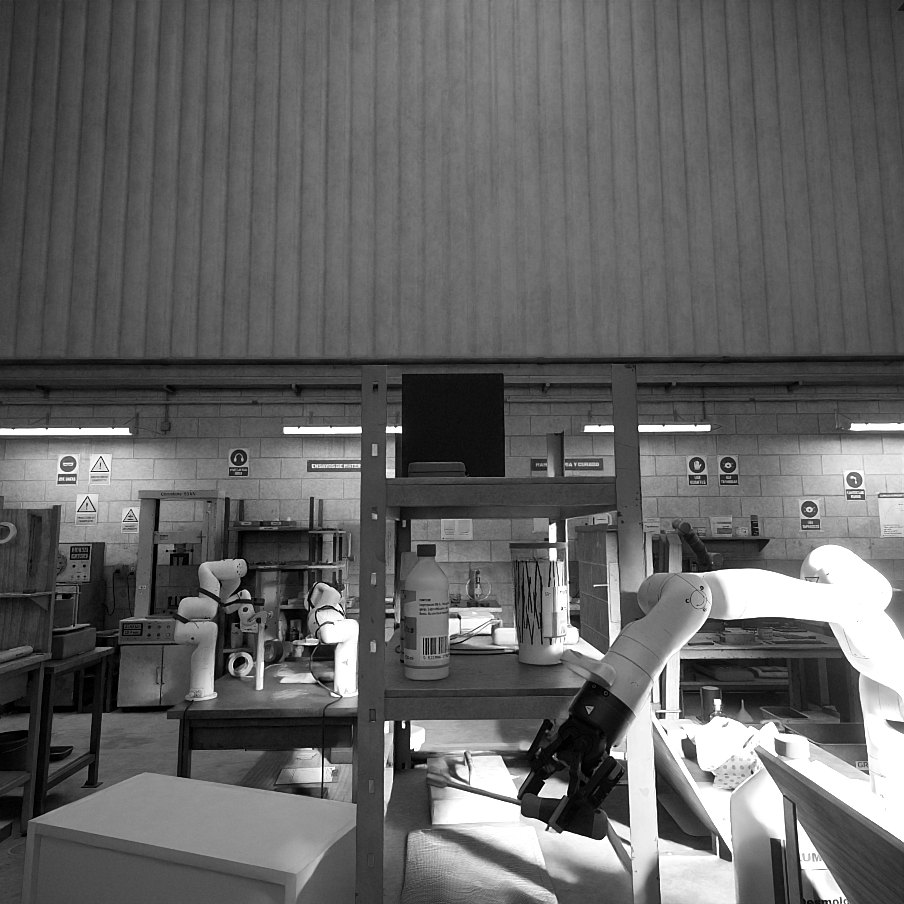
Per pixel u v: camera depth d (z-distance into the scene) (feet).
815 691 18.431
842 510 20.687
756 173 22.301
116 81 22.422
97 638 19.493
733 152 22.512
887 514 20.683
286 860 4.528
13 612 11.205
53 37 22.592
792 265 22.023
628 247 21.911
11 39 22.685
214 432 20.745
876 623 3.567
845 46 23.060
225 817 5.237
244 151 22.166
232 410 20.842
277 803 5.497
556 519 5.637
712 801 5.140
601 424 19.403
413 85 22.552
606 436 20.890
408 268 21.721
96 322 21.349
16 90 22.329
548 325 21.653
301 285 21.598
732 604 2.988
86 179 21.964
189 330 21.369
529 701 3.248
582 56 22.769
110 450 20.630
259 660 9.710
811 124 22.556
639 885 3.139
